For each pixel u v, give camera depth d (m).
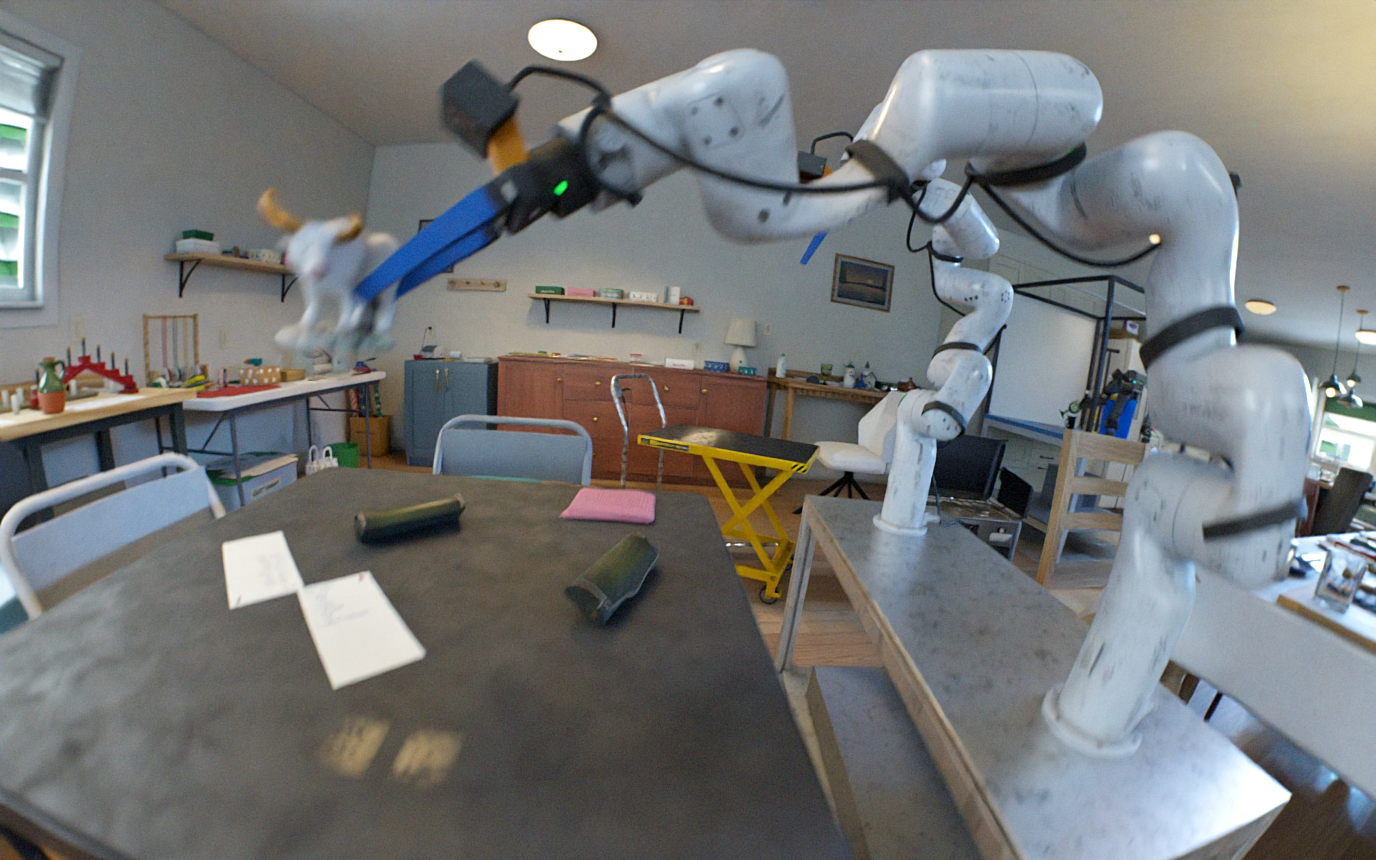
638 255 3.495
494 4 1.481
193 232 1.390
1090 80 0.228
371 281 0.233
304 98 1.963
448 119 0.256
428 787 0.252
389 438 3.448
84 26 0.546
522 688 0.371
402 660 0.369
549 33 1.671
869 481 4.234
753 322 3.510
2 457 0.317
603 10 1.594
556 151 0.276
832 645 1.693
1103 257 3.667
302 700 0.288
